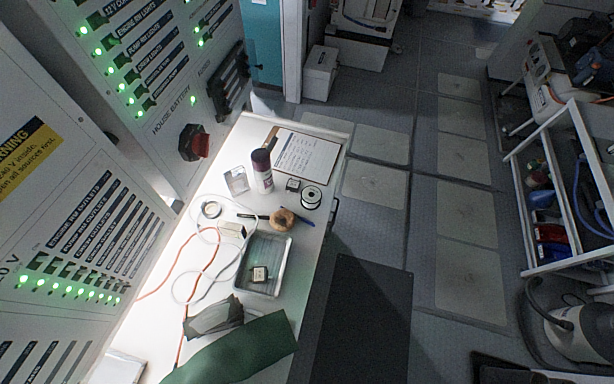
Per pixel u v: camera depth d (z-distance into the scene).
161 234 0.668
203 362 0.653
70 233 0.423
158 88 0.531
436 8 3.469
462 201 1.988
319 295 1.613
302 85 2.529
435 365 1.441
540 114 1.977
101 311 0.532
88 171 0.427
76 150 0.399
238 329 0.725
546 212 1.797
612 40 1.651
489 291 1.652
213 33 0.667
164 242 0.698
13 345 0.382
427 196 2.003
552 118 1.784
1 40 0.288
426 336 1.513
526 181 1.959
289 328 0.750
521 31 2.350
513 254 1.785
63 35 0.344
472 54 3.009
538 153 2.243
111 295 0.548
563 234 1.747
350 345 1.477
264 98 2.504
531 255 1.676
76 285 0.459
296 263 0.852
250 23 2.033
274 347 0.718
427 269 1.715
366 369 1.419
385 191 2.012
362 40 2.519
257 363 0.678
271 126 1.156
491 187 2.065
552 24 2.229
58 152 0.374
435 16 3.433
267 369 0.702
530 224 1.792
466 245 1.807
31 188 0.352
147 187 0.574
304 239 0.895
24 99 0.321
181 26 0.550
